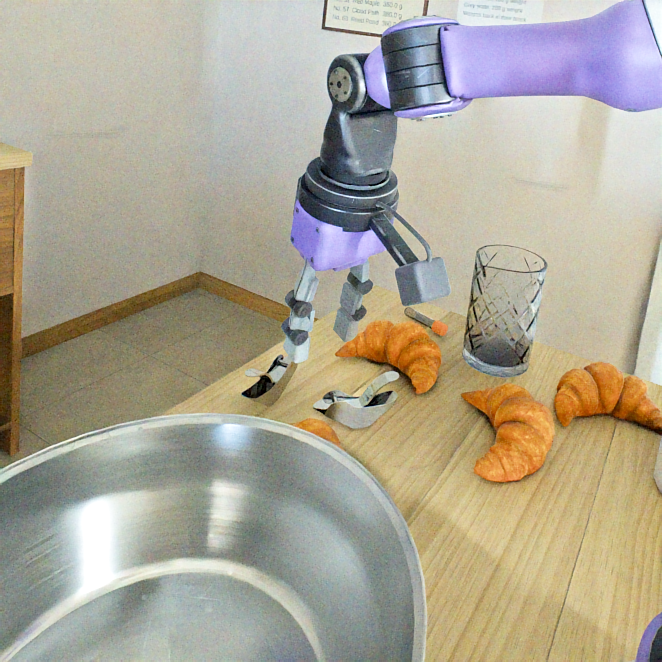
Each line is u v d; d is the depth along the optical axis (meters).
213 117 2.542
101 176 2.130
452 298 2.098
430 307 0.912
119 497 0.352
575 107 1.844
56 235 2.020
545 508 0.540
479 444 0.614
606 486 0.579
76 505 0.338
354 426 0.610
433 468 0.571
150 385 1.946
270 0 2.346
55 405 1.793
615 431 0.667
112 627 0.318
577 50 0.282
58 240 2.030
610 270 1.840
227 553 0.362
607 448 0.636
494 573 0.466
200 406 0.614
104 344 2.139
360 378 0.702
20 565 0.312
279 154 2.396
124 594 0.336
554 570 0.476
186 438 0.370
